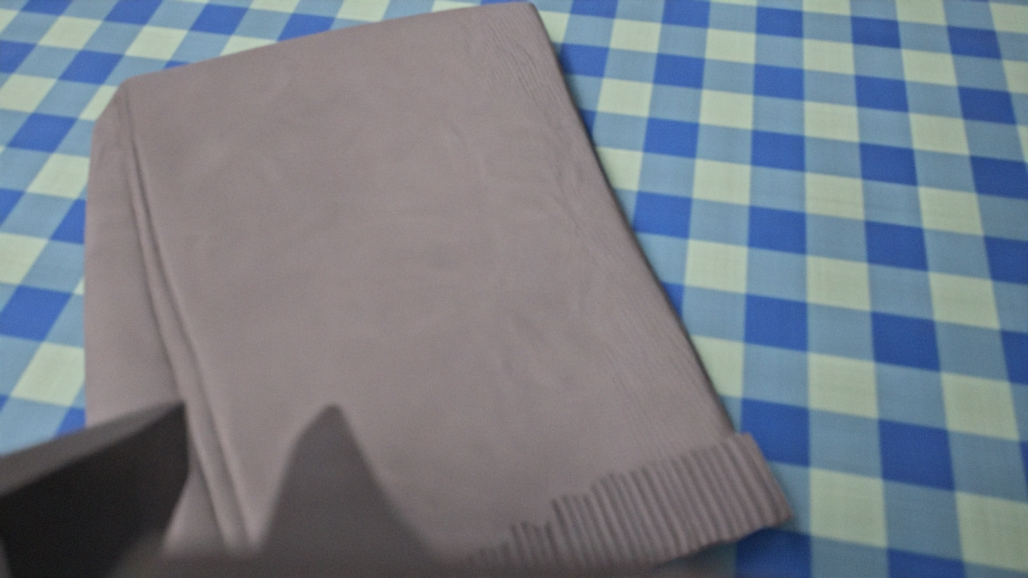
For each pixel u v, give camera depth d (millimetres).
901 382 182
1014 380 182
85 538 86
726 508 150
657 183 217
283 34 255
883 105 234
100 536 89
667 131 228
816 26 255
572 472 154
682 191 215
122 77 244
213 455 158
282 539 65
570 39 252
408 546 65
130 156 208
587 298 179
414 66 219
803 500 166
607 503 151
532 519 150
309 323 173
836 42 250
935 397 180
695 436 161
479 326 171
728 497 152
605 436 159
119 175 207
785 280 198
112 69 246
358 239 186
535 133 207
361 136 206
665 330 178
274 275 180
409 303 175
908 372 183
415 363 166
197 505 154
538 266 182
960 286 197
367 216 190
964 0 261
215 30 256
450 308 174
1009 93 236
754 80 240
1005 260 201
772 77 241
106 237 195
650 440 160
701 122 230
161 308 179
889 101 235
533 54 227
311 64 220
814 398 180
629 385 166
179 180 200
